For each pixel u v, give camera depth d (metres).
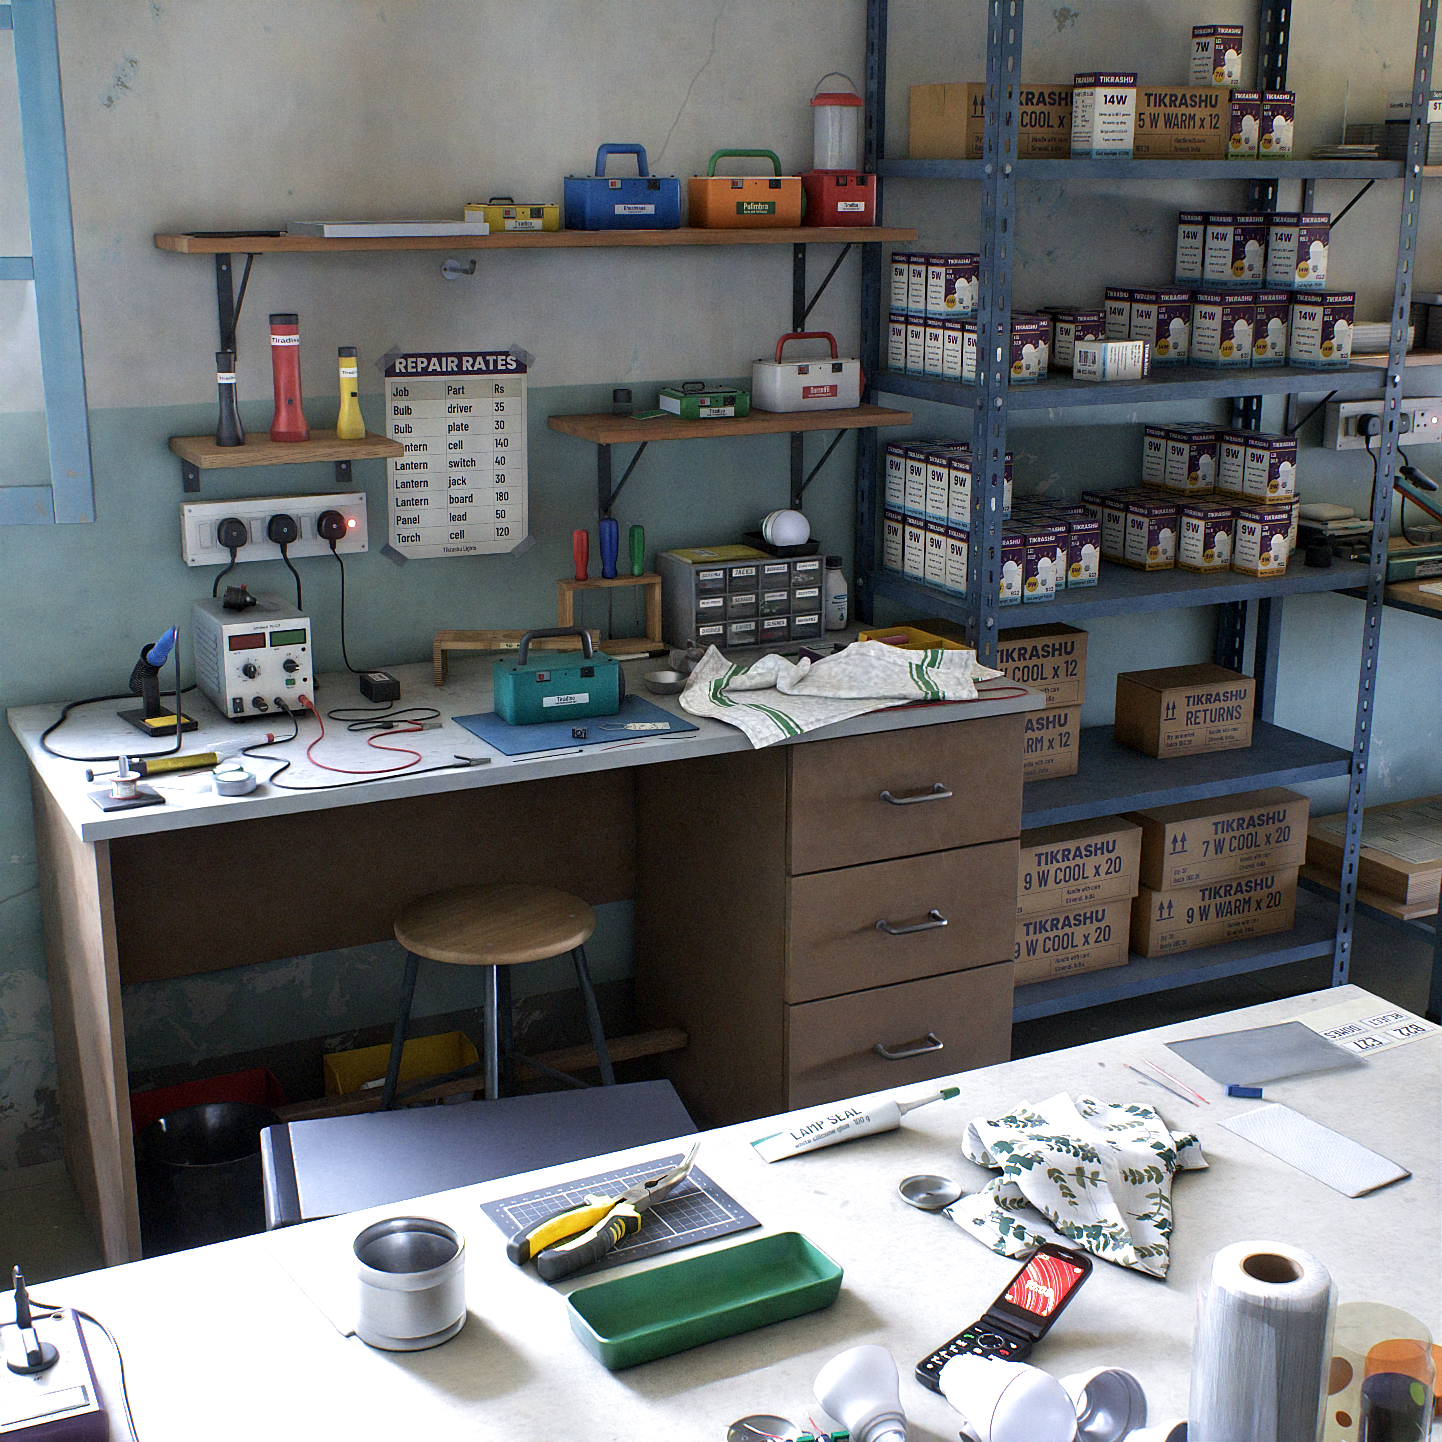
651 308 3.381
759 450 3.538
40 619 3.056
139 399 3.043
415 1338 1.401
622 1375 1.376
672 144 3.328
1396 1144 1.703
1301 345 3.642
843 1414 1.294
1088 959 3.723
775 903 3.099
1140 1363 1.391
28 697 3.075
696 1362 1.391
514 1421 1.326
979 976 3.256
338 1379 1.371
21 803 3.109
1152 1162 1.633
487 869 3.437
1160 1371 1.382
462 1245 1.422
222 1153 2.997
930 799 3.076
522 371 3.305
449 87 3.140
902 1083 3.238
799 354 3.527
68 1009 2.983
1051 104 3.329
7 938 3.150
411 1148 2.412
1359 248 4.036
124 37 2.912
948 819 3.152
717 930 3.298
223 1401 1.346
